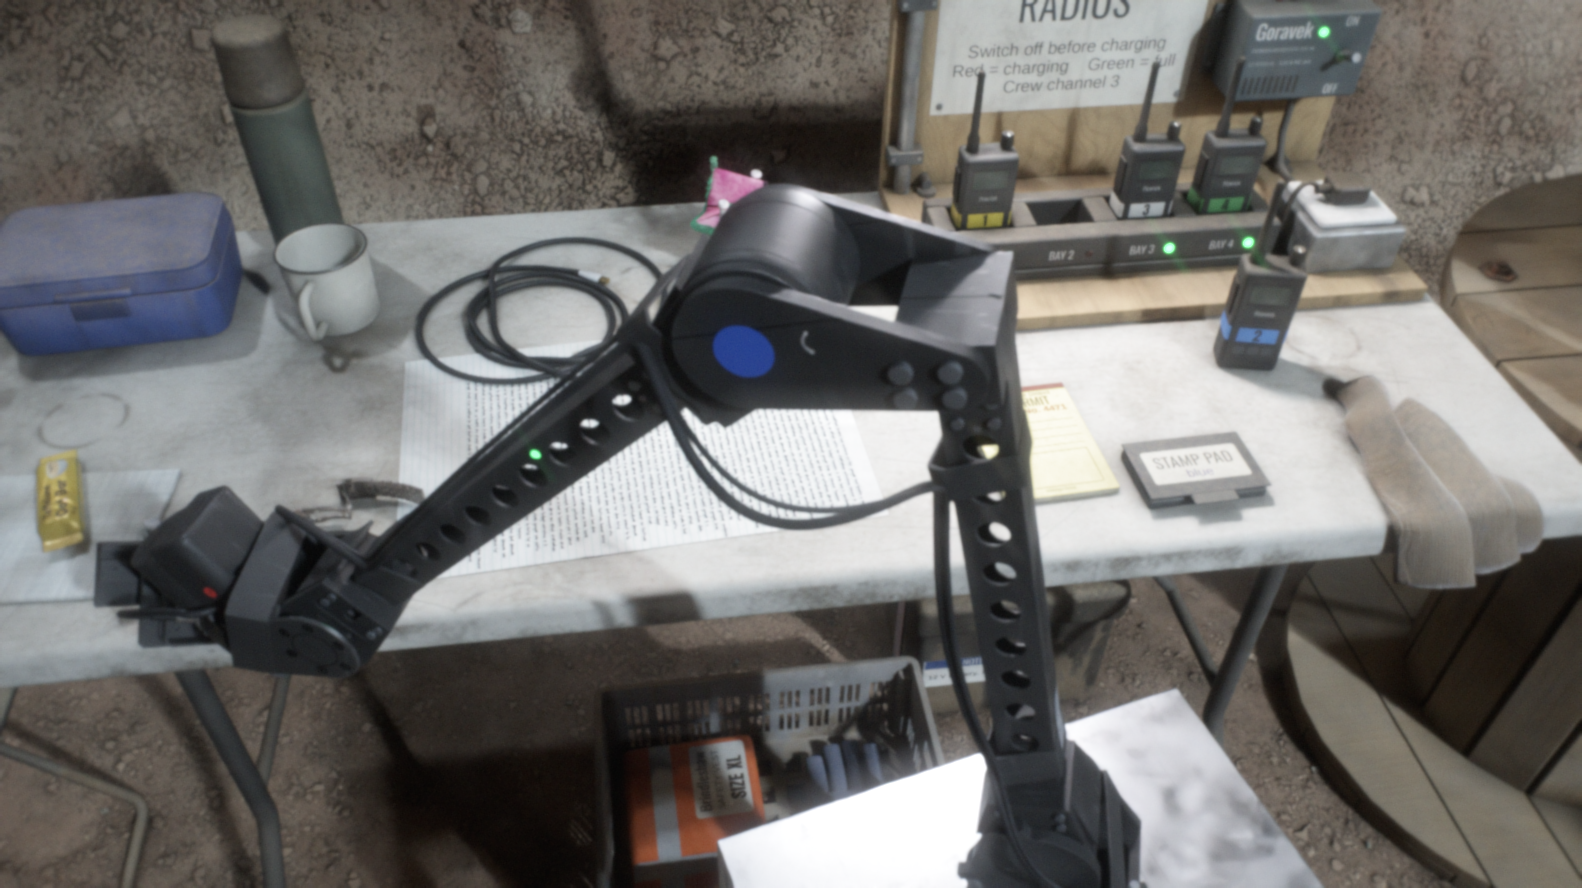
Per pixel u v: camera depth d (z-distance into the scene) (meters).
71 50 1.777
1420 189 2.086
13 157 1.809
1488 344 1.297
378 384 1.172
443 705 1.782
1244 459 1.077
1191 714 0.965
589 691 1.802
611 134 1.876
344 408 1.145
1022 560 0.569
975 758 0.933
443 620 0.966
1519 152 2.068
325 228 1.232
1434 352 1.221
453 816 1.648
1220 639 1.883
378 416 1.137
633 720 1.646
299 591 0.722
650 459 1.095
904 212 1.377
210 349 1.210
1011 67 1.334
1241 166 1.251
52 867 1.589
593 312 1.261
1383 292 1.270
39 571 0.985
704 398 0.524
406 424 1.128
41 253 1.167
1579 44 2.038
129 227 1.202
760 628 1.893
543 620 0.980
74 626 0.949
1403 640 1.832
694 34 1.861
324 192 1.259
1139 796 0.910
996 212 1.251
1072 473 1.076
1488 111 2.043
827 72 1.918
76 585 0.974
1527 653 1.532
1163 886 0.857
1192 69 1.365
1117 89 1.369
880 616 1.914
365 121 1.845
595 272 1.298
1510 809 1.621
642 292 1.288
